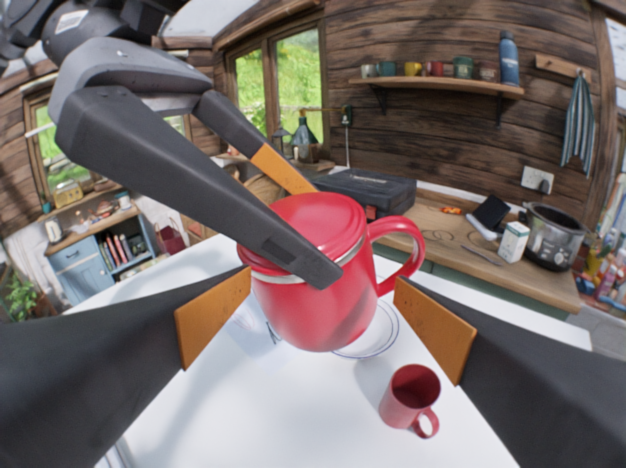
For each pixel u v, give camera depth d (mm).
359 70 1067
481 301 524
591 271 588
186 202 79
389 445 267
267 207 96
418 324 81
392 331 438
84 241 1202
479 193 919
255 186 1860
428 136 990
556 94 486
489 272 566
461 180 961
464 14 587
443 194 1031
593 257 573
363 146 1255
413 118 1001
